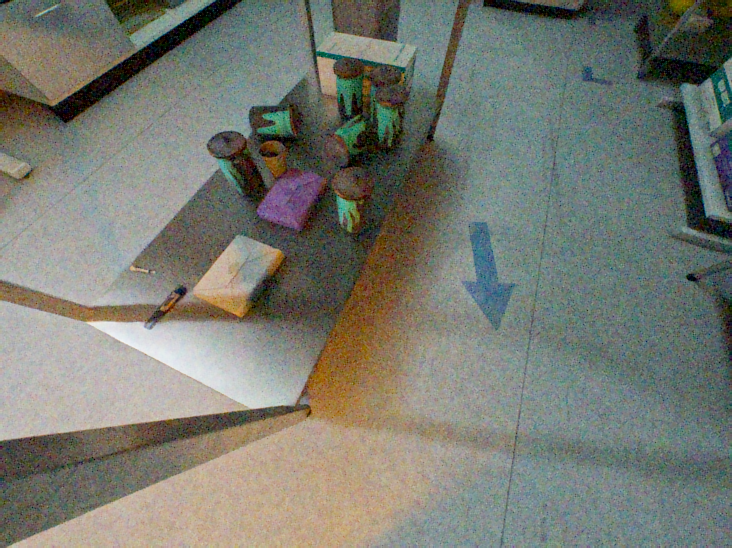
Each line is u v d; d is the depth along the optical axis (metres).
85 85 1.354
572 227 1.013
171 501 0.656
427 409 0.741
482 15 1.817
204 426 0.259
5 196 1.120
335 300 0.678
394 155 0.917
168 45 1.633
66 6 1.157
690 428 0.713
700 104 1.156
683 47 1.325
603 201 1.069
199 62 1.585
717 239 0.935
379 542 0.618
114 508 0.652
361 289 0.907
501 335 0.831
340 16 1.059
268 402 0.574
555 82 1.448
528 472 0.674
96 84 1.391
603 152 1.196
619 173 1.137
